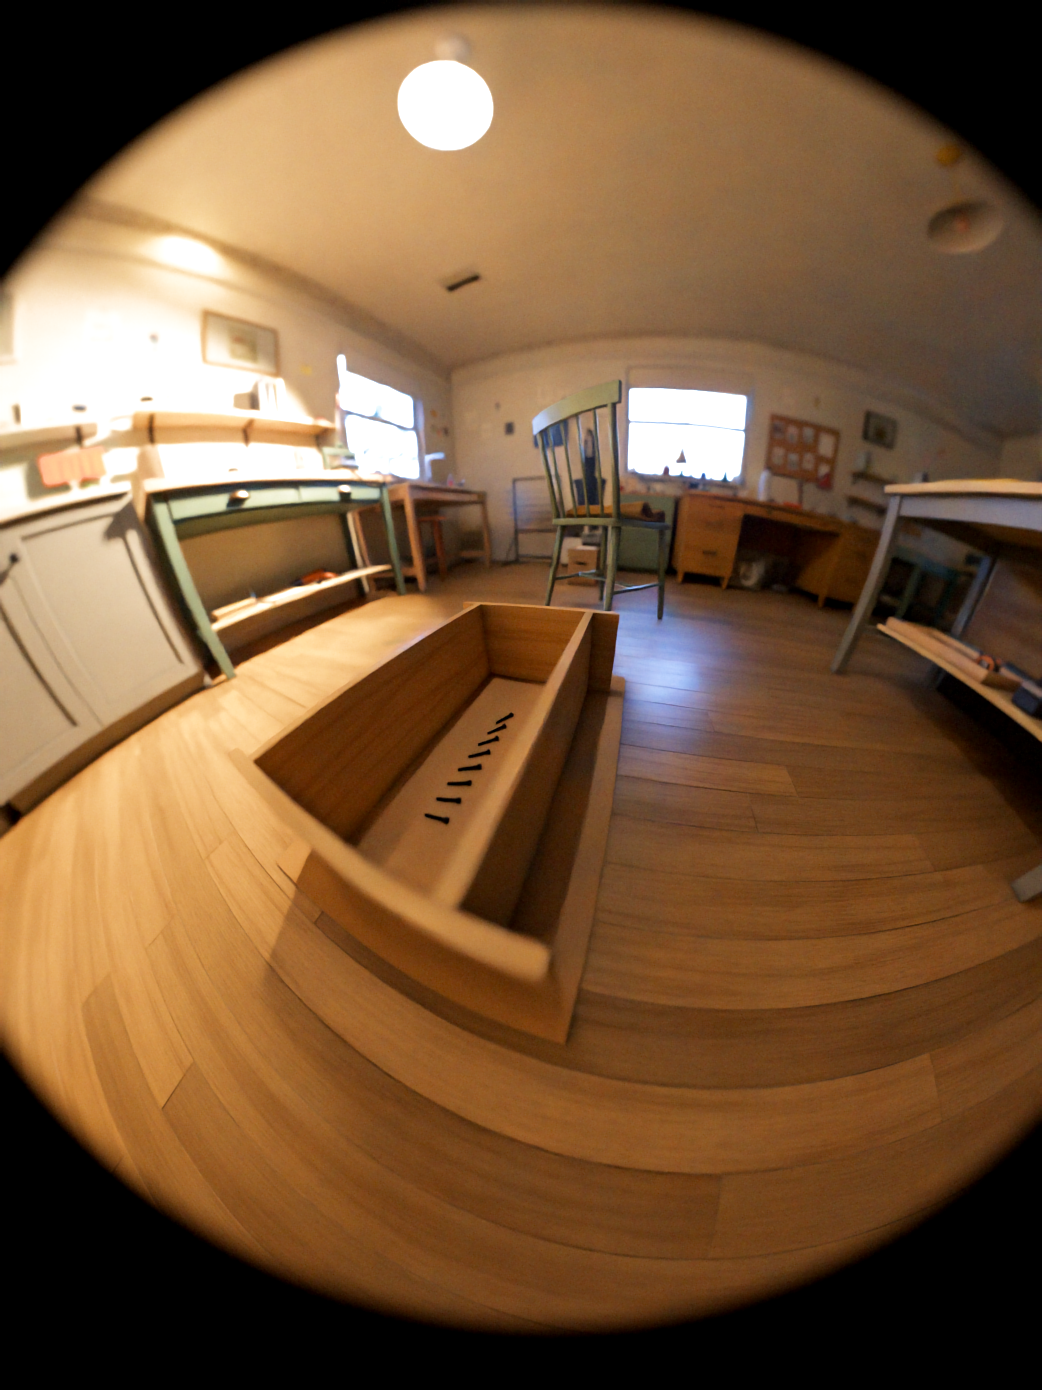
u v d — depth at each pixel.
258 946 0.154
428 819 0.370
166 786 0.294
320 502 1.009
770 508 1.512
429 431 2.106
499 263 0.771
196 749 0.411
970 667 0.271
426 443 2.127
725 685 0.705
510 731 0.558
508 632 0.677
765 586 2.222
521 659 0.709
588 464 2.242
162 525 0.389
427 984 0.176
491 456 2.492
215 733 0.476
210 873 0.202
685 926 0.234
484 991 0.178
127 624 0.350
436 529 1.867
